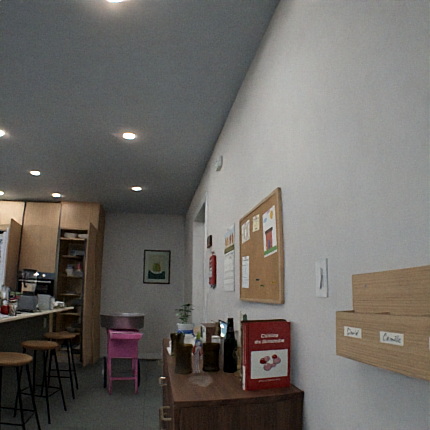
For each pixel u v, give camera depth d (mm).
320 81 991
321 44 974
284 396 970
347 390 755
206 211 3267
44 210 4724
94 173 3693
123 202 4949
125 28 1539
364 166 763
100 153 3142
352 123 814
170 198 4741
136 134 2770
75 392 3068
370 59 719
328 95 942
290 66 1243
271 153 1460
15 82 1898
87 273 4197
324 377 879
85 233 5104
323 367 892
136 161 3370
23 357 1911
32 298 2635
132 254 5458
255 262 1587
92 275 4586
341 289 842
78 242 5057
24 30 1455
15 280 4361
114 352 3227
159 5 1397
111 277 5307
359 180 784
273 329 1086
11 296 2808
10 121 2397
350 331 685
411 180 596
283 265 1257
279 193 1320
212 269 2646
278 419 953
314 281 1002
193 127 2665
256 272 1563
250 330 1070
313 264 1017
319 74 997
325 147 965
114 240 5448
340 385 791
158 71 1925
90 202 4919
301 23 1124
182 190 4366
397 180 639
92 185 4125
